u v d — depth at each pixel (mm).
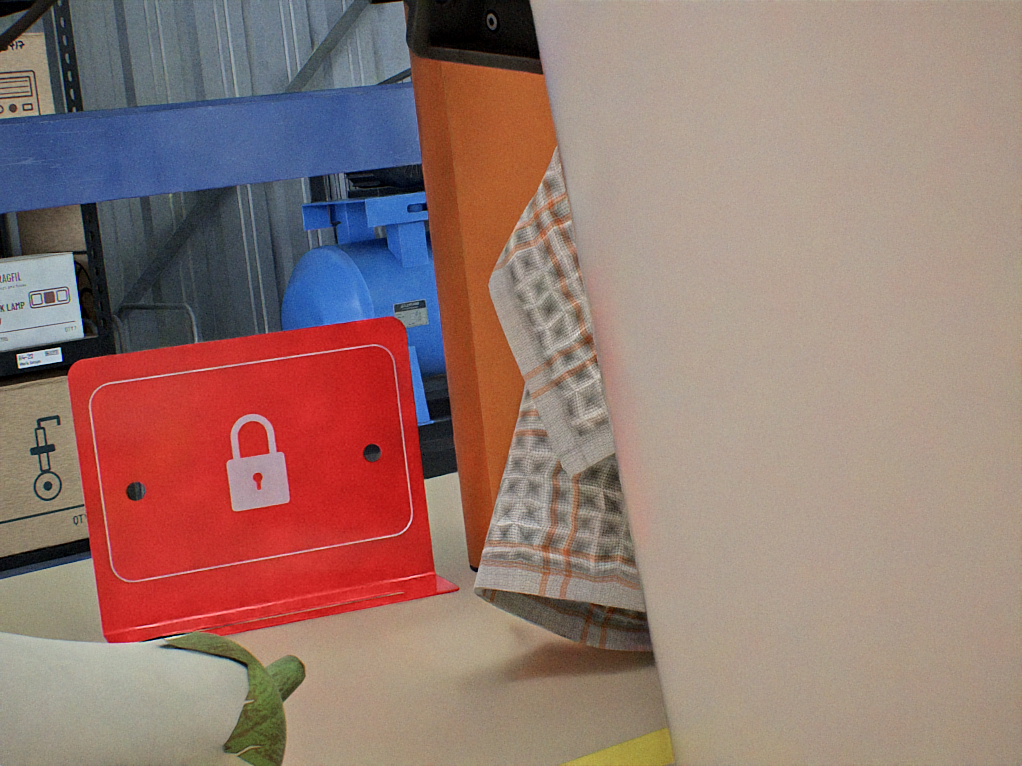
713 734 467
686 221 428
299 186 5737
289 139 3154
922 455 403
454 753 563
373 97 3245
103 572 752
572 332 611
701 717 471
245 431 766
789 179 405
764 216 411
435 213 777
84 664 474
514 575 618
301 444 774
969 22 380
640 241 444
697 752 479
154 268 5393
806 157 401
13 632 780
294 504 775
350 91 3591
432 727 590
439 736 581
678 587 466
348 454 781
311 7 5774
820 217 403
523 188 775
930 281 394
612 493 622
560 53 462
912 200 392
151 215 5465
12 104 4308
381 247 5113
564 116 470
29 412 4347
